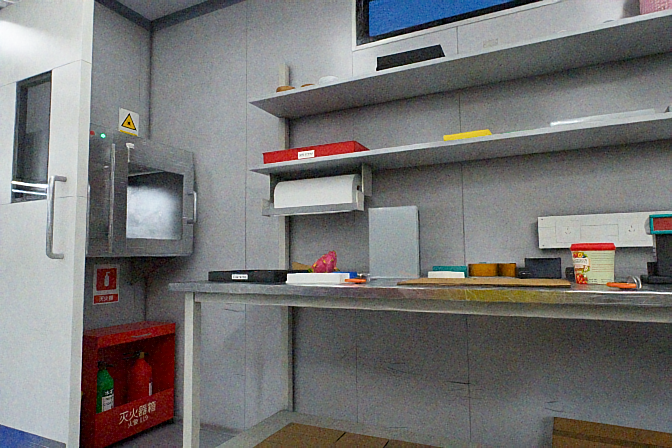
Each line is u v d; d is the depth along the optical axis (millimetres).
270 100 1977
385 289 1178
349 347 2029
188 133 2576
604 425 1334
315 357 2105
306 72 2233
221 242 2411
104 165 1973
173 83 2659
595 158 1632
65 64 1722
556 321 1656
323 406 2070
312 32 2232
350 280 1349
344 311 2052
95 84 2410
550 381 1652
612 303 944
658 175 1542
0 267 1837
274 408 2190
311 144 2192
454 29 1903
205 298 1529
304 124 2218
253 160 2348
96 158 1939
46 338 1664
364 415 1975
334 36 2172
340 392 2035
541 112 1726
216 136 2477
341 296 1235
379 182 2015
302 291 1292
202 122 2532
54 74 1751
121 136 2059
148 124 2725
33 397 1677
